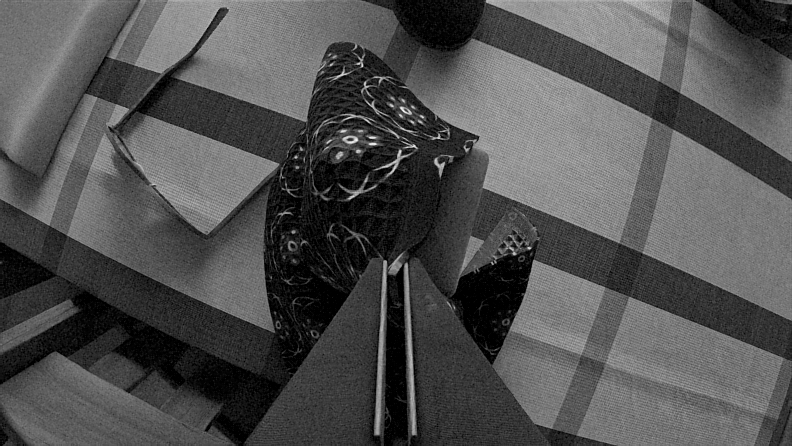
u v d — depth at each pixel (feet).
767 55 1.196
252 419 2.531
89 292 1.078
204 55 1.133
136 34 1.132
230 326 1.088
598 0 1.182
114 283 1.084
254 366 1.082
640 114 1.160
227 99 1.127
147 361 1.160
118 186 1.102
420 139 0.642
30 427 0.746
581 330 1.115
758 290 1.140
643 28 1.180
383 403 0.279
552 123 1.149
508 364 1.104
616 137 1.152
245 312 1.093
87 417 0.852
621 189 1.144
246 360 1.082
